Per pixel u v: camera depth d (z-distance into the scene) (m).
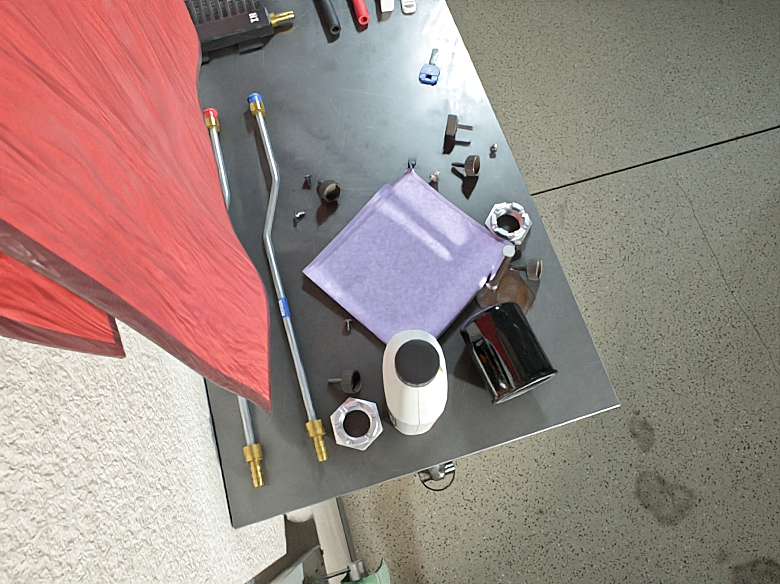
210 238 0.279
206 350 0.233
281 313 0.537
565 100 1.716
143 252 0.188
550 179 1.622
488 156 0.605
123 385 0.353
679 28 1.812
